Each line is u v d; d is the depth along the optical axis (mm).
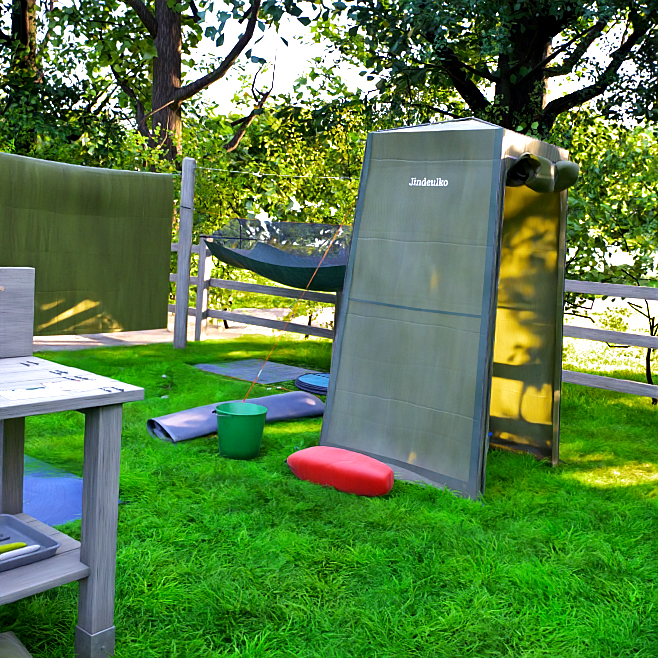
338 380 4264
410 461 3989
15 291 2358
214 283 8186
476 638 2363
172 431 4296
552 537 3285
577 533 3336
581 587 2852
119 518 3165
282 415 4917
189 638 2274
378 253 4123
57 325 6592
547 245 4382
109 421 2026
